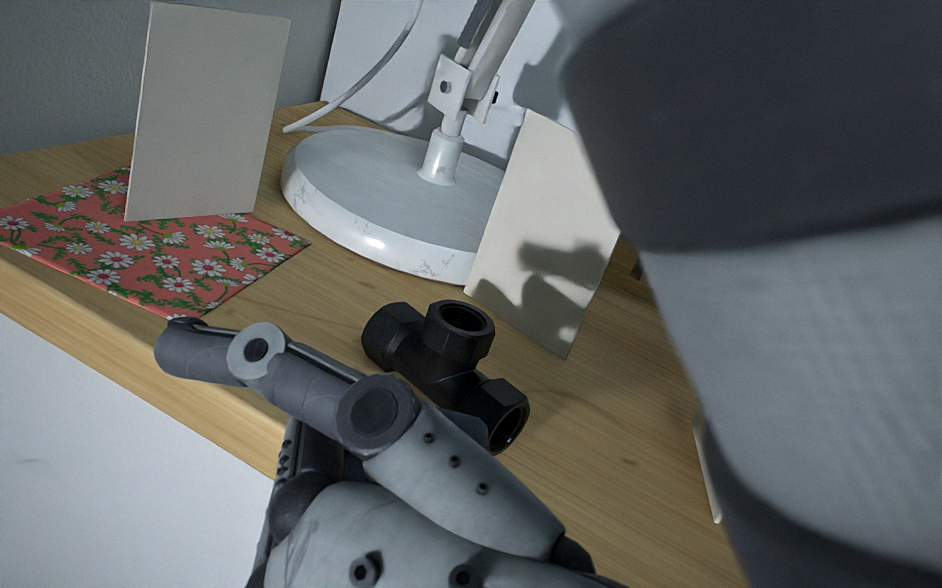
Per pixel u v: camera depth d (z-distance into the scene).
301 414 0.208
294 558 0.176
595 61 0.051
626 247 0.538
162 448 0.378
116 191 0.451
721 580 0.324
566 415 0.392
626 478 0.363
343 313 0.412
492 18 0.490
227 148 0.444
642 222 0.054
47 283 0.361
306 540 0.175
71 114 0.505
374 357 0.375
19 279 0.363
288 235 0.467
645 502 0.352
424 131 0.696
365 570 0.163
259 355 0.213
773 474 0.055
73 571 0.435
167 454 0.377
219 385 0.334
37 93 0.477
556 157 0.418
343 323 0.403
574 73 0.056
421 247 0.461
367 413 0.195
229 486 0.366
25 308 0.367
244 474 0.360
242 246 0.440
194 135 0.426
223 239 0.440
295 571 0.175
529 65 0.640
